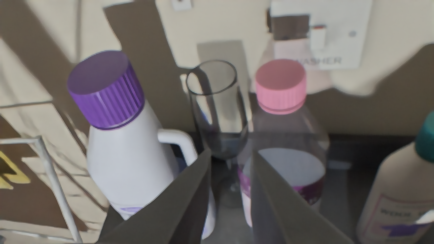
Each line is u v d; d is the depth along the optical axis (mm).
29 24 421
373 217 346
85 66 311
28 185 893
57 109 569
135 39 399
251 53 367
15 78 526
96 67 304
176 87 450
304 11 290
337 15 283
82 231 1091
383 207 322
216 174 536
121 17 376
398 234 351
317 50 320
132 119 319
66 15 394
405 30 287
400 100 351
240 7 323
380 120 384
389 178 294
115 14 375
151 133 344
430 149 251
